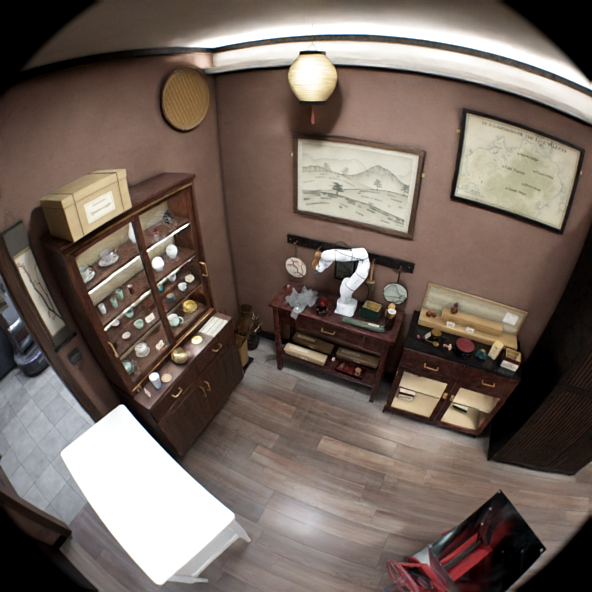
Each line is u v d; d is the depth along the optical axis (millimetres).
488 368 1858
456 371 1979
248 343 3065
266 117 1961
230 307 3123
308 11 914
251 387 2837
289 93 1790
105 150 1391
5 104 730
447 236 1911
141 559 955
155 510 1178
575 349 1317
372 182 1931
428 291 2191
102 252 1526
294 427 2511
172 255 1999
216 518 1186
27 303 1192
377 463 2223
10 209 982
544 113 1155
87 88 1103
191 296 2422
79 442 1408
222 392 2513
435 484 2022
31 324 1235
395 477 2112
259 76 1783
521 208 1549
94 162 1356
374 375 2649
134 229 1513
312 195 2176
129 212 1420
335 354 2849
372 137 1760
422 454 2249
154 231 1757
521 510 1674
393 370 2812
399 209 1955
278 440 2413
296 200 2238
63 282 1296
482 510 1204
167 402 1874
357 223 2136
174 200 1913
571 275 1564
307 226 2356
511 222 1639
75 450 1361
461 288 2066
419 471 2132
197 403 2202
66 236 1108
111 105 1293
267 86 1812
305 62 1224
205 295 2275
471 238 1836
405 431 2437
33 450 2014
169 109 1671
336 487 2080
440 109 1468
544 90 1067
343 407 2662
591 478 1664
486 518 1270
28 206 1075
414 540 1678
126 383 1684
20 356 2622
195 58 1655
